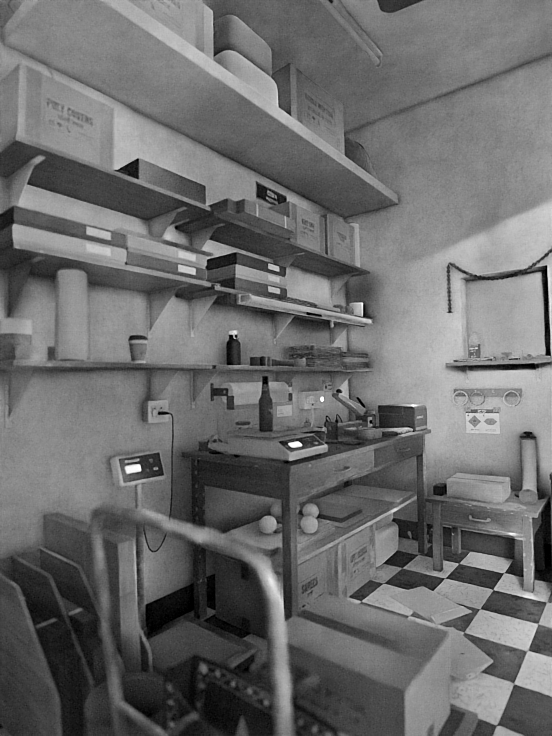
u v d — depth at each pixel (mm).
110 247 1598
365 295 3361
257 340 2641
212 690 1051
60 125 1460
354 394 3410
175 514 2140
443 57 2643
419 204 3109
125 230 1623
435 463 3024
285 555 1793
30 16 1471
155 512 2052
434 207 3044
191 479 2142
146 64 1731
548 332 2722
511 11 2289
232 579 2057
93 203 1849
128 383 1967
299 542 2008
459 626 1993
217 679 1056
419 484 2882
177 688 1048
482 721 1417
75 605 1382
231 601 2060
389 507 2646
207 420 2318
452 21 2363
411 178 3146
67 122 1480
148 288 1962
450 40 2503
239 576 2029
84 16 1483
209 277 2219
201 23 1816
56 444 1713
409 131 3156
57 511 1706
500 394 2765
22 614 1266
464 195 2922
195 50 1733
